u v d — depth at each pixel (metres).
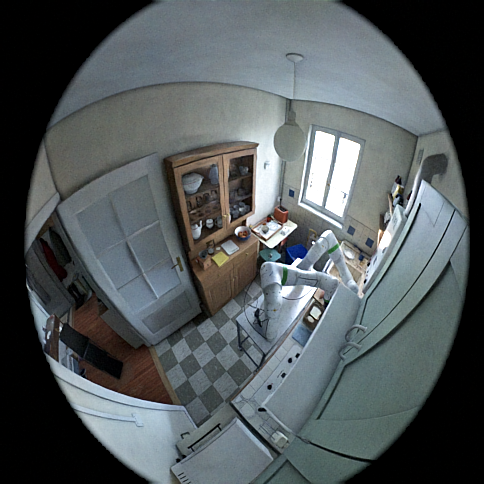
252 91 1.434
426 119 0.364
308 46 0.382
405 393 0.077
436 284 0.112
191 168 1.142
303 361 0.430
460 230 0.066
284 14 0.211
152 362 1.614
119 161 0.867
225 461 0.405
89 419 0.171
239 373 1.666
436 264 0.122
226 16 0.234
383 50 0.171
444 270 0.097
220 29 0.309
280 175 2.584
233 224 1.814
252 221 2.547
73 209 0.614
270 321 0.864
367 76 0.423
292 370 0.412
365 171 1.560
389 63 0.213
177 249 1.515
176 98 0.964
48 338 0.638
